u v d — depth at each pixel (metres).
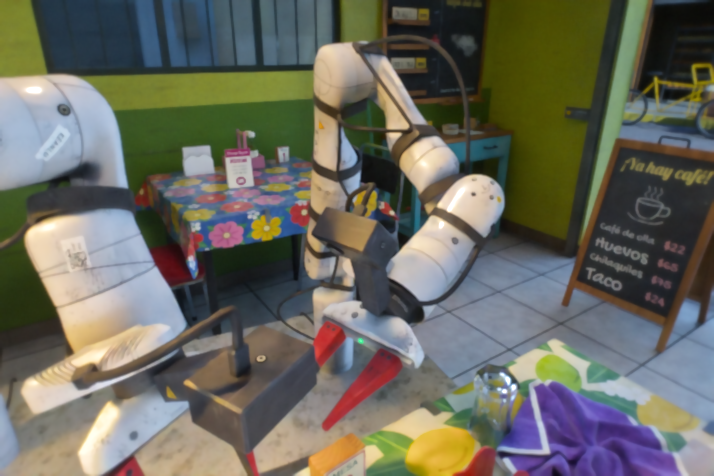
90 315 0.304
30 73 1.906
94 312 0.304
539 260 3.059
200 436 0.908
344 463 0.564
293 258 2.741
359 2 2.622
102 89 2.064
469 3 3.030
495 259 3.074
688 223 2.039
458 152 2.912
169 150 2.302
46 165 0.301
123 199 0.324
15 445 0.864
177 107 2.260
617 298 2.275
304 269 2.935
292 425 0.935
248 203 1.788
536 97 3.130
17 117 0.279
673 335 2.251
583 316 2.413
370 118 2.795
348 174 0.818
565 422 0.713
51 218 0.302
